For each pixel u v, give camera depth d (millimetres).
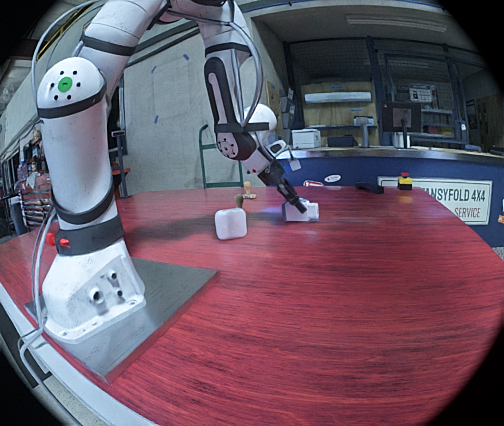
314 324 324
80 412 668
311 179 1445
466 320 229
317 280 441
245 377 244
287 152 1444
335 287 408
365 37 2414
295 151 1425
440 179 1127
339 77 4800
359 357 244
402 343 243
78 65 226
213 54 493
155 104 2527
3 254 642
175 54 2282
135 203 1364
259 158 703
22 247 724
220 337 319
